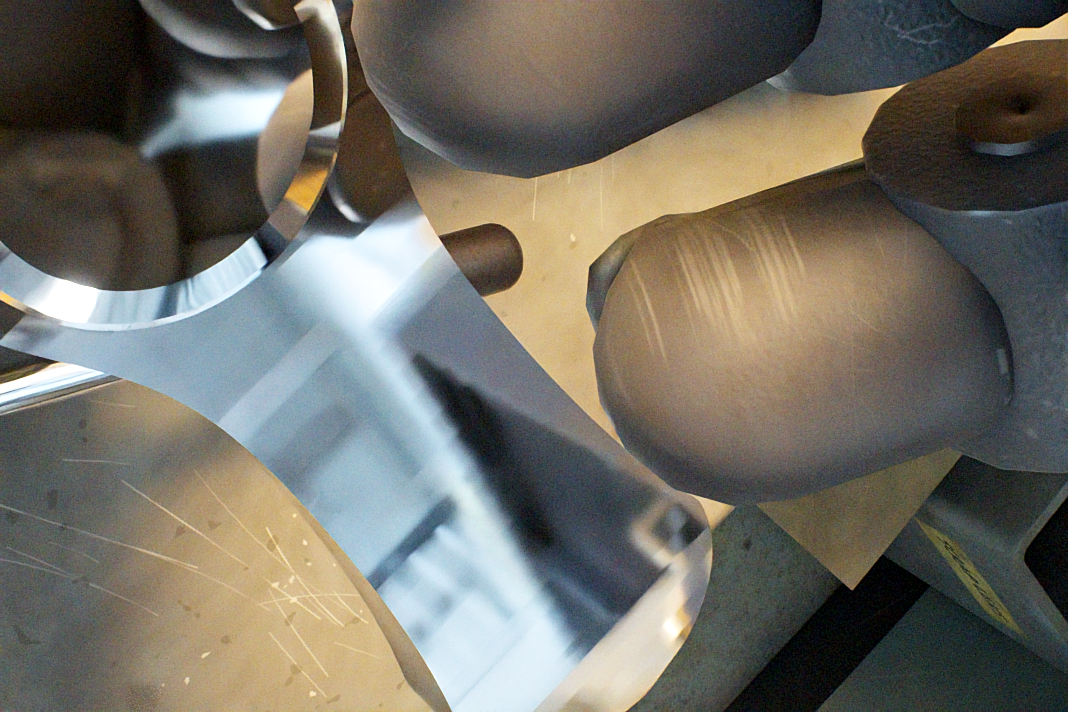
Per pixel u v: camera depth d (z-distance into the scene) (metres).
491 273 0.234
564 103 0.075
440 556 0.114
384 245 0.103
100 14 0.088
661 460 0.084
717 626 1.372
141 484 0.238
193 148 0.093
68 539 0.235
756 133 0.273
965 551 1.122
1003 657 1.267
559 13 0.073
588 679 0.128
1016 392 0.083
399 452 0.108
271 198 0.096
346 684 0.266
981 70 0.086
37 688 0.239
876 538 1.068
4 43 0.086
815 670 1.382
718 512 0.294
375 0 0.076
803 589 1.409
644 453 0.085
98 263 0.092
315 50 0.095
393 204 0.102
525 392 0.112
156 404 0.236
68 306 0.092
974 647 1.288
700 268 0.082
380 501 0.109
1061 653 1.150
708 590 1.355
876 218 0.080
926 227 0.080
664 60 0.075
